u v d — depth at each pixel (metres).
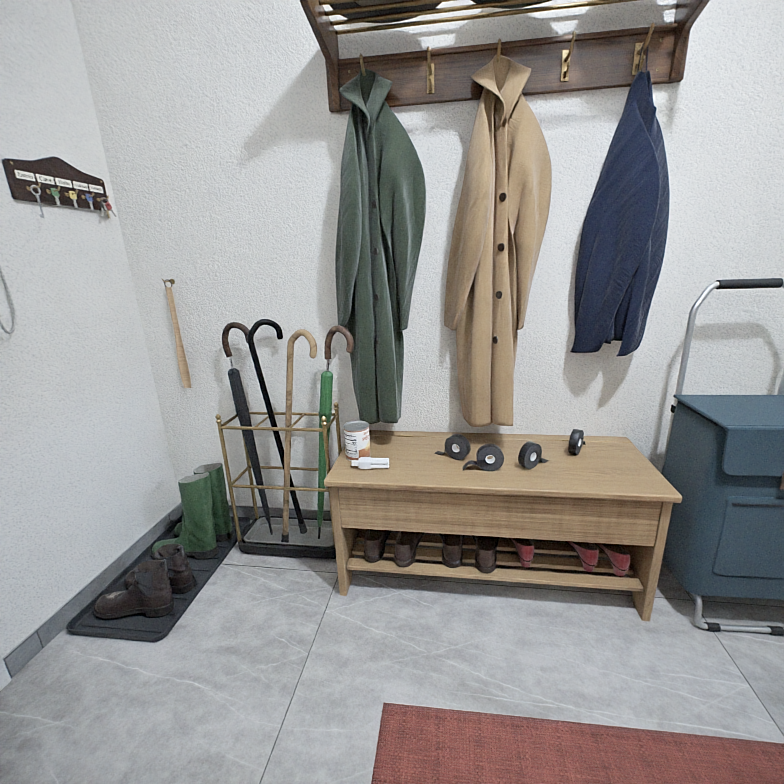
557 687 1.107
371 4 1.156
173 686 1.144
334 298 1.520
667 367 1.431
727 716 1.024
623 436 1.526
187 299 1.602
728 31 1.142
